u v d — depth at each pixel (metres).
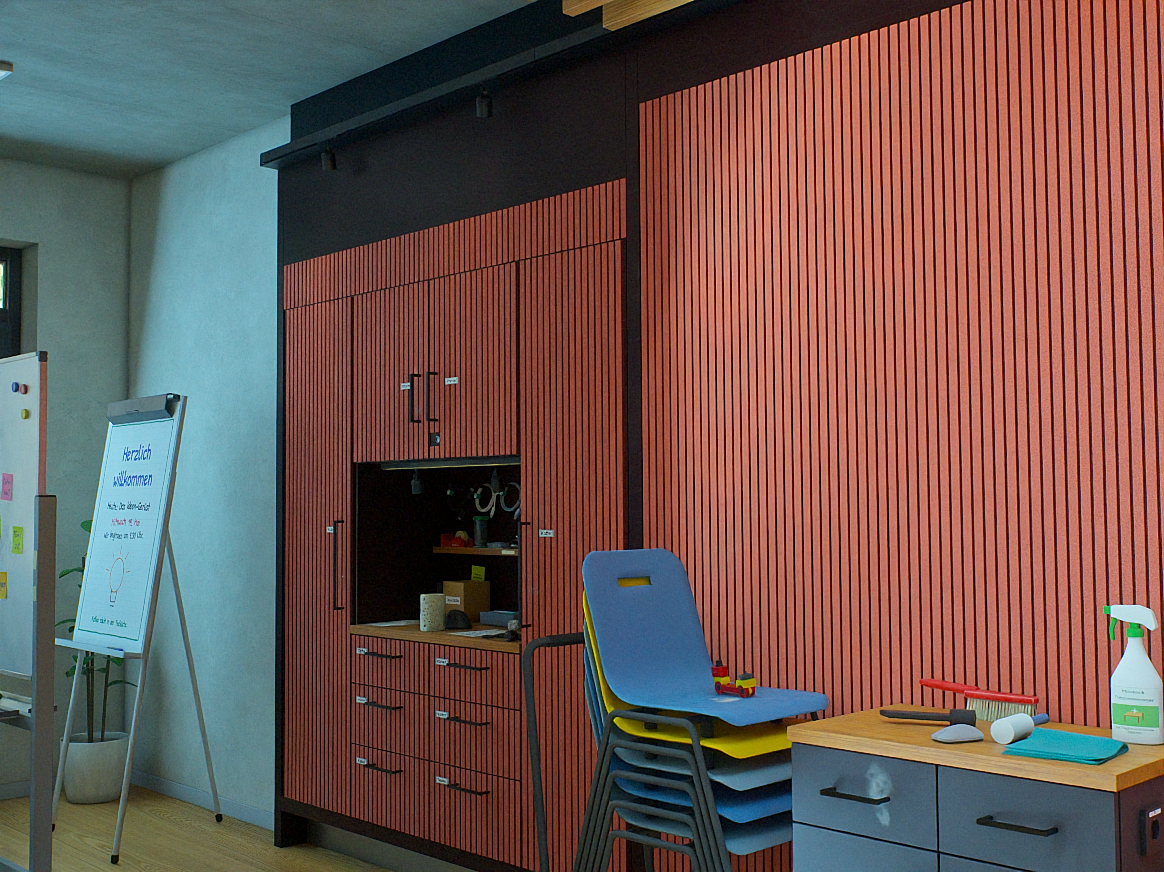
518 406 4.116
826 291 3.275
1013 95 2.917
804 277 3.318
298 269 5.075
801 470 3.312
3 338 6.162
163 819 5.514
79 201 6.267
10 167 6.043
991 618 2.918
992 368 2.942
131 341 6.386
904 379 3.099
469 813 4.218
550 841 3.938
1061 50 2.839
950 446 3.012
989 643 2.920
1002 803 2.406
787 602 3.326
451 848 4.281
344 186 4.855
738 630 3.439
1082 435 2.779
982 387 2.958
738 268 3.479
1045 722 2.684
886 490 3.127
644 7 3.558
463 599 4.772
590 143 3.904
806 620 3.282
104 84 4.991
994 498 2.926
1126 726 2.543
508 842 4.076
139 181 6.375
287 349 5.110
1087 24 2.798
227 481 5.661
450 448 4.355
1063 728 2.712
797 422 3.321
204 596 5.779
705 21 3.587
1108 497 2.734
